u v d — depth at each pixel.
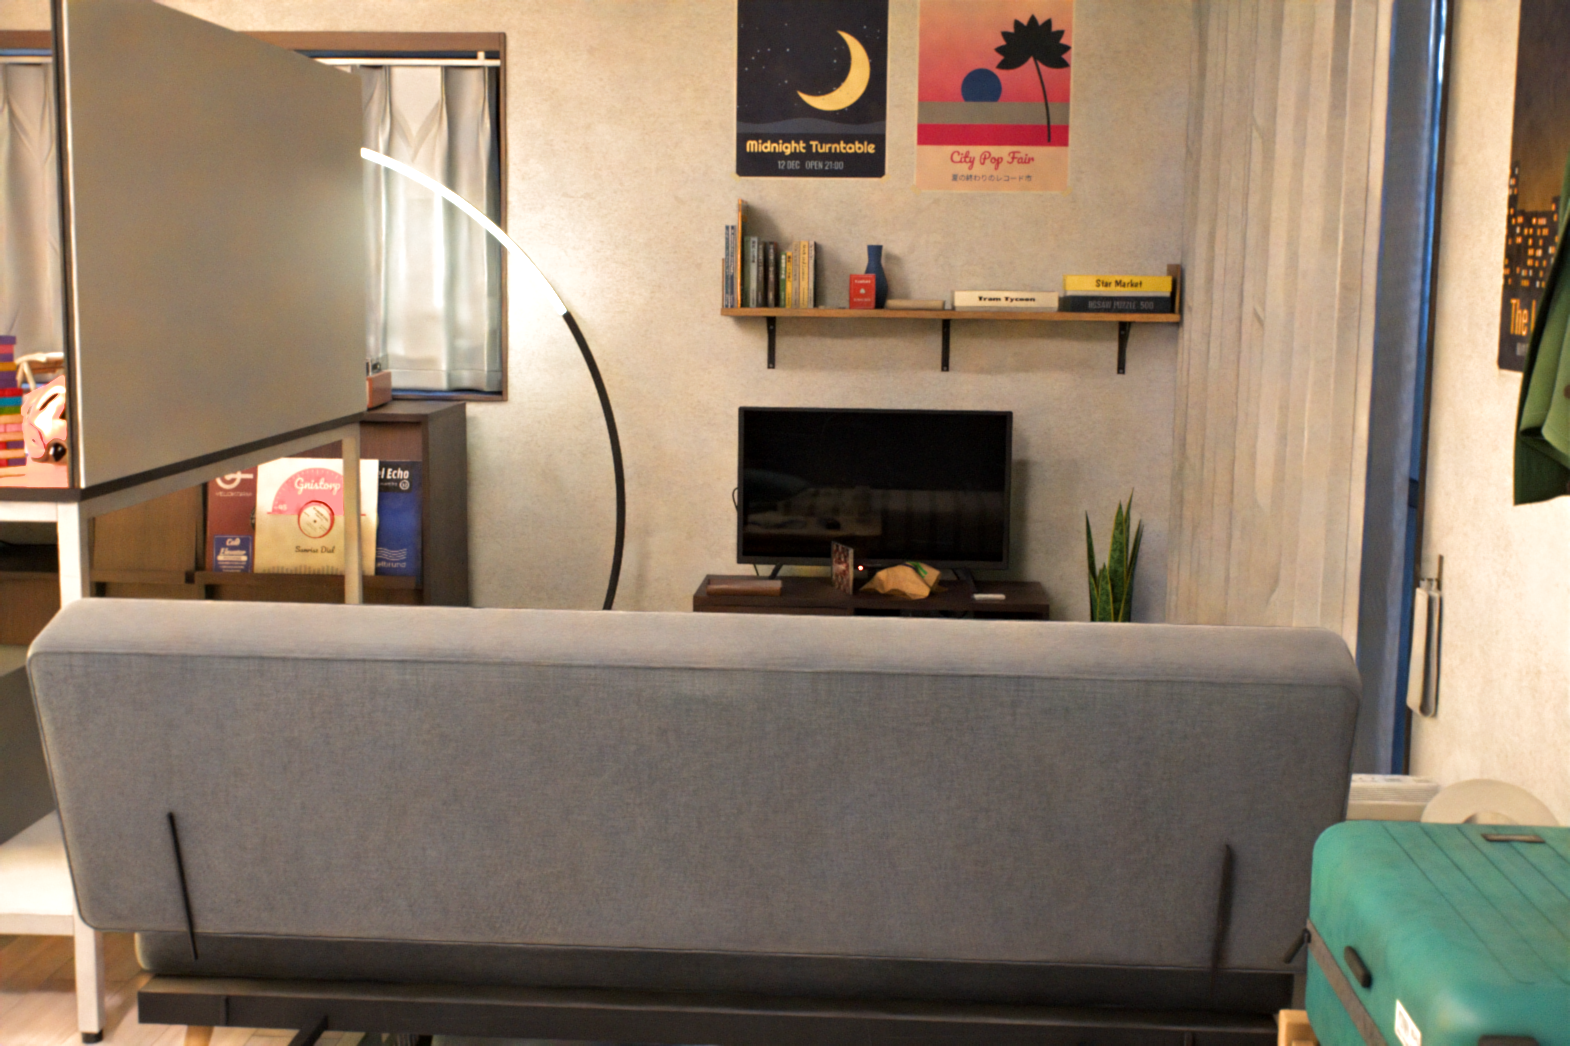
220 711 2.405
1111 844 2.406
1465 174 3.022
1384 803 2.901
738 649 2.362
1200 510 4.544
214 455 3.503
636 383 5.197
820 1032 2.666
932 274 5.106
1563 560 2.540
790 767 2.386
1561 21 2.589
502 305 5.182
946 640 2.379
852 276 4.941
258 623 2.433
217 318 3.488
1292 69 3.639
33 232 5.278
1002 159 5.052
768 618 2.435
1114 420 5.127
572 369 5.203
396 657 2.364
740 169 5.100
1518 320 2.743
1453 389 3.064
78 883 2.545
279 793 2.455
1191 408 4.675
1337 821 2.375
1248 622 3.798
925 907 2.467
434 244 5.148
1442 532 3.109
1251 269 3.983
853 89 5.053
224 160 3.509
